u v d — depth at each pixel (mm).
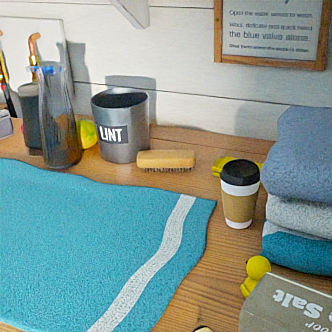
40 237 776
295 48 931
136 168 972
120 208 838
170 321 612
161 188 899
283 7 903
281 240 666
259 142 1047
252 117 1050
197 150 1028
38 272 701
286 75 973
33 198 882
